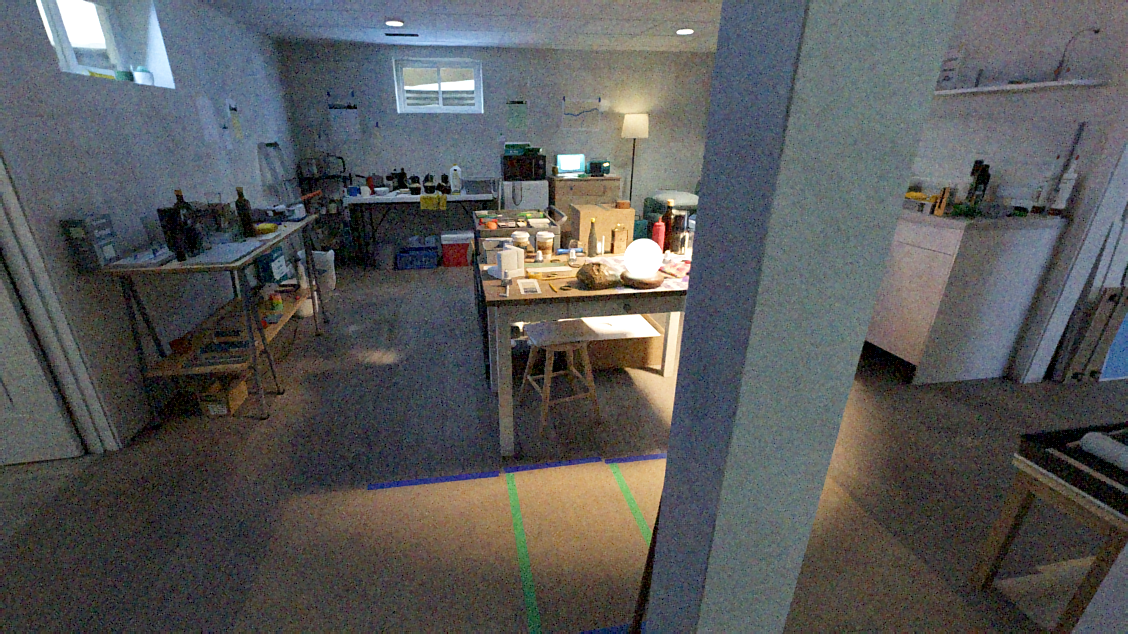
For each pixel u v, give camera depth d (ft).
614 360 9.387
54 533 5.638
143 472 6.641
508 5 10.809
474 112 17.543
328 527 5.702
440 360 9.835
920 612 4.671
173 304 8.707
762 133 1.645
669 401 8.318
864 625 4.551
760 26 1.618
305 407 8.185
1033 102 8.408
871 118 1.565
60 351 6.430
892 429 7.518
